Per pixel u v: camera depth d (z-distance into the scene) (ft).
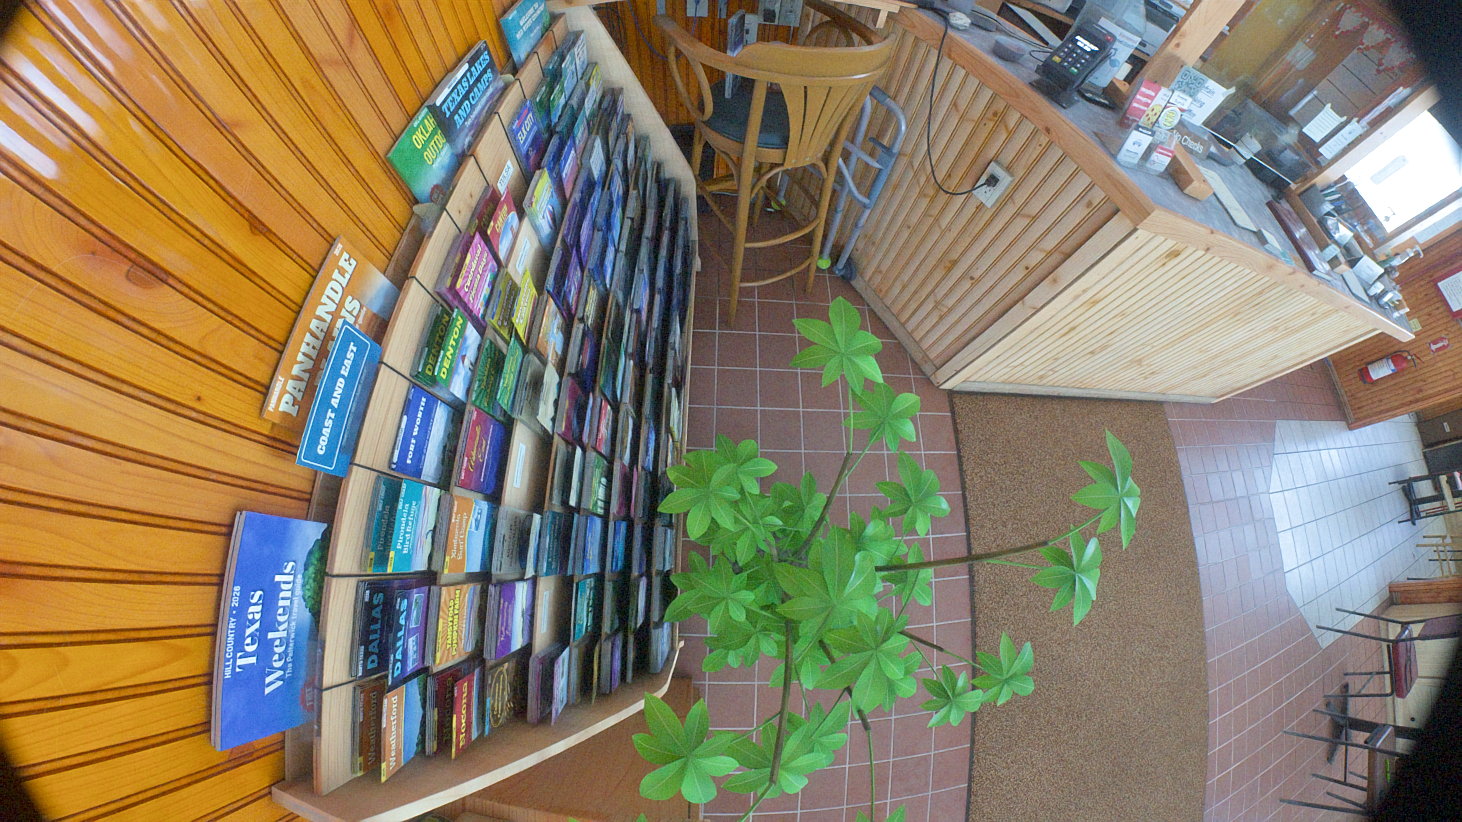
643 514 2.874
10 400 0.249
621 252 3.008
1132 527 1.026
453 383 1.586
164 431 0.591
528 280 1.979
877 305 5.306
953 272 3.924
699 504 1.926
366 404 1.209
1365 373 4.417
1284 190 2.179
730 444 2.325
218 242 0.702
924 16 2.366
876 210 4.459
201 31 0.475
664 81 4.442
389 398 1.314
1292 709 2.843
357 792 0.799
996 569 4.137
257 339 0.877
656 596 2.847
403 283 1.518
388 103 1.240
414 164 1.441
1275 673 3.167
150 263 0.526
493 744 1.353
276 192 0.857
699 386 4.944
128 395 0.502
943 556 4.234
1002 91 2.185
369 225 1.297
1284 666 3.179
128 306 0.485
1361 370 4.537
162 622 0.516
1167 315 2.961
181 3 0.398
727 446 2.325
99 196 0.376
